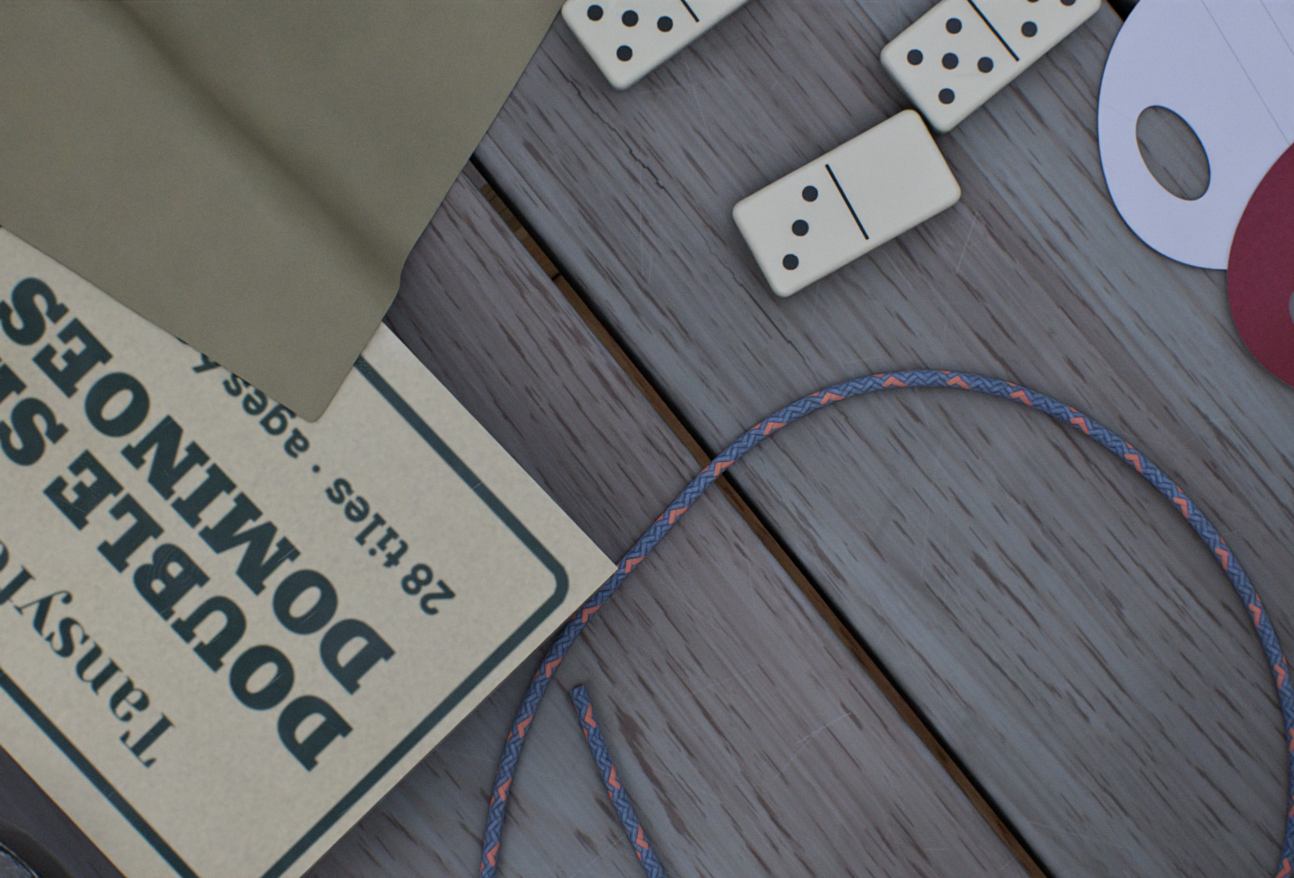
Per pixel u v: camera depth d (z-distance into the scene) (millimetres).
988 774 858
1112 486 861
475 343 862
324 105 863
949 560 860
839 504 861
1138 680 859
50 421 812
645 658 858
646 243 864
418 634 810
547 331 862
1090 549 861
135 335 813
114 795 808
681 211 864
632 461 861
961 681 859
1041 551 861
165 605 810
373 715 809
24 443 812
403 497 812
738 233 864
